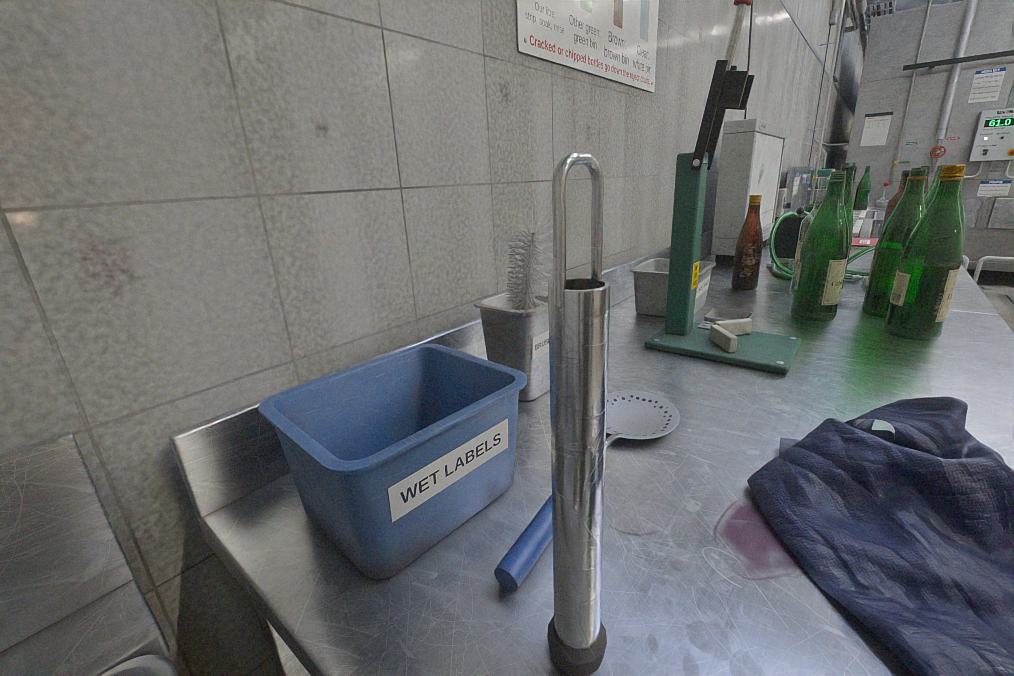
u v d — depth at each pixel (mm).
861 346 818
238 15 447
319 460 329
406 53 605
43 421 386
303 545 421
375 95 580
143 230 418
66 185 373
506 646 320
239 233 483
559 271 210
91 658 344
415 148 644
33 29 343
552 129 893
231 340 495
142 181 411
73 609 382
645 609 342
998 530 365
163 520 472
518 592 362
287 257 528
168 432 463
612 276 1122
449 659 313
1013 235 4148
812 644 309
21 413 374
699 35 1419
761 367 739
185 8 413
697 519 429
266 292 516
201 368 477
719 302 1141
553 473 258
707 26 1461
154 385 446
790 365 732
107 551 394
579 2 885
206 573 516
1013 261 4195
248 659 575
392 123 607
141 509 455
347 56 542
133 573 415
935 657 280
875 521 387
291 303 541
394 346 676
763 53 2081
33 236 363
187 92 426
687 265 829
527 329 625
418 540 391
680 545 399
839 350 805
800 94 3036
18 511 345
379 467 337
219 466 467
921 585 337
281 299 531
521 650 316
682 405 642
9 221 351
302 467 400
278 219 513
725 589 355
